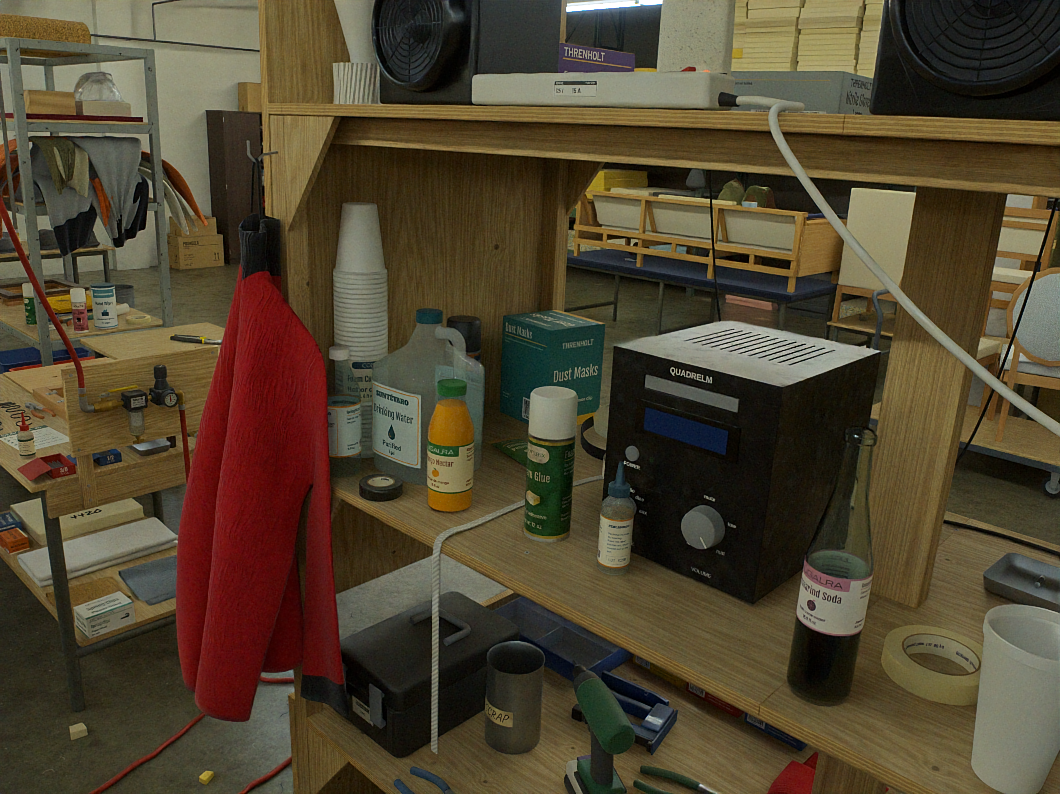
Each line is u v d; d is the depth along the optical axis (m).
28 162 3.689
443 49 1.103
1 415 2.928
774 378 0.992
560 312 1.730
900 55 0.751
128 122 3.994
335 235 1.412
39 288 2.134
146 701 2.747
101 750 2.518
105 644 2.692
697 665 0.922
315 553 1.393
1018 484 4.932
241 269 1.309
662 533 1.114
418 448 1.332
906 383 1.012
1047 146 0.640
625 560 1.101
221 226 11.152
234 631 1.355
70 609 2.587
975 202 0.923
